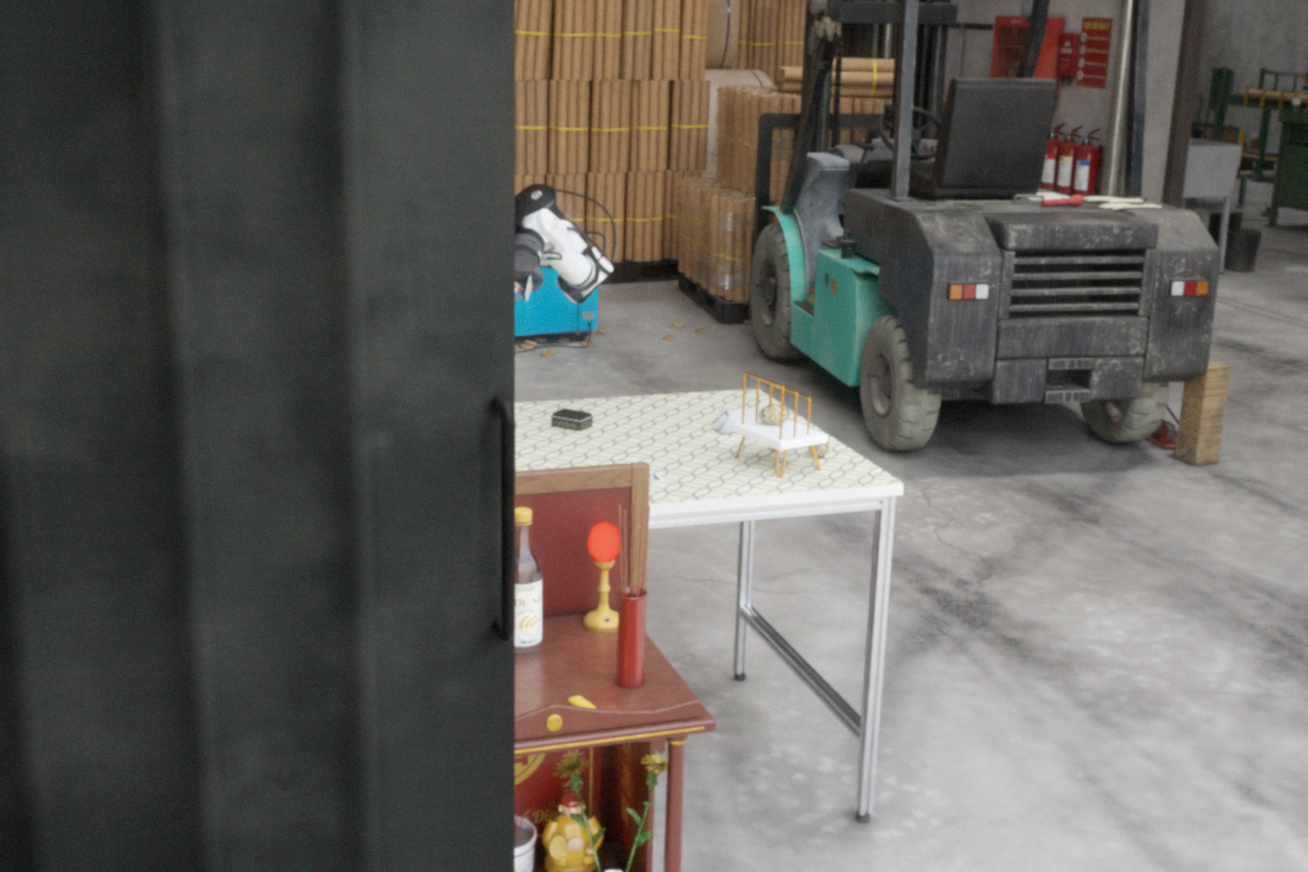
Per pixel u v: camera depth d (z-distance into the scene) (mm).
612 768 2893
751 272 7854
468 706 2019
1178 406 6969
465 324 1876
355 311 1818
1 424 1729
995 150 6154
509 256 1869
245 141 1738
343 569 1912
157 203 1719
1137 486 5798
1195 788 3571
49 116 1669
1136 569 4946
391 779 2013
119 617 1843
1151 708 3972
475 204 1839
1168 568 4962
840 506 3152
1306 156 12384
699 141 9560
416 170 1806
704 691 4003
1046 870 3218
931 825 3382
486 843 2083
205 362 1792
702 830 3338
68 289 1723
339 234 1791
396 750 2004
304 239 1788
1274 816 3456
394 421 1882
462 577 1966
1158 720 3906
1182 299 5765
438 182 1818
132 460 1797
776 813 3416
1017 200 6104
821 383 7219
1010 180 6226
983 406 6884
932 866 3222
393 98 1776
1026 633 4423
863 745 3336
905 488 5704
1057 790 3546
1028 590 4746
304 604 1910
